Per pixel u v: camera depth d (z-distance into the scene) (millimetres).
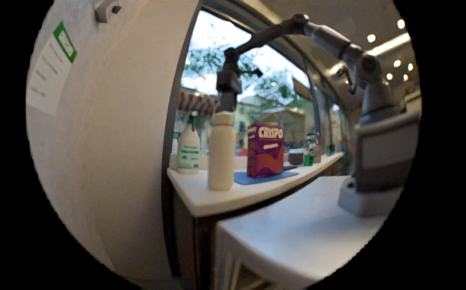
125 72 535
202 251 180
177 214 329
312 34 326
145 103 566
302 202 238
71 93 216
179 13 793
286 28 377
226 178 310
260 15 1545
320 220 133
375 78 151
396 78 1874
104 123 432
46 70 81
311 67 2514
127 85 531
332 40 256
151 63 622
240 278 170
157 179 504
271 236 129
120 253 206
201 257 171
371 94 156
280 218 185
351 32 1631
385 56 1439
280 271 53
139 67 581
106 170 381
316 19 1746
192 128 513
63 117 180
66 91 187
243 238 133
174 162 543
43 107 85
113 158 418
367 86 173
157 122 578
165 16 726
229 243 145
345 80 3318
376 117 134
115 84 496
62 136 170
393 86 2412
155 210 443
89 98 354
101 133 413
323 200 211
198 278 131
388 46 1207
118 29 447
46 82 89
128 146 475
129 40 568
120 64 524
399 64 1266
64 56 141
